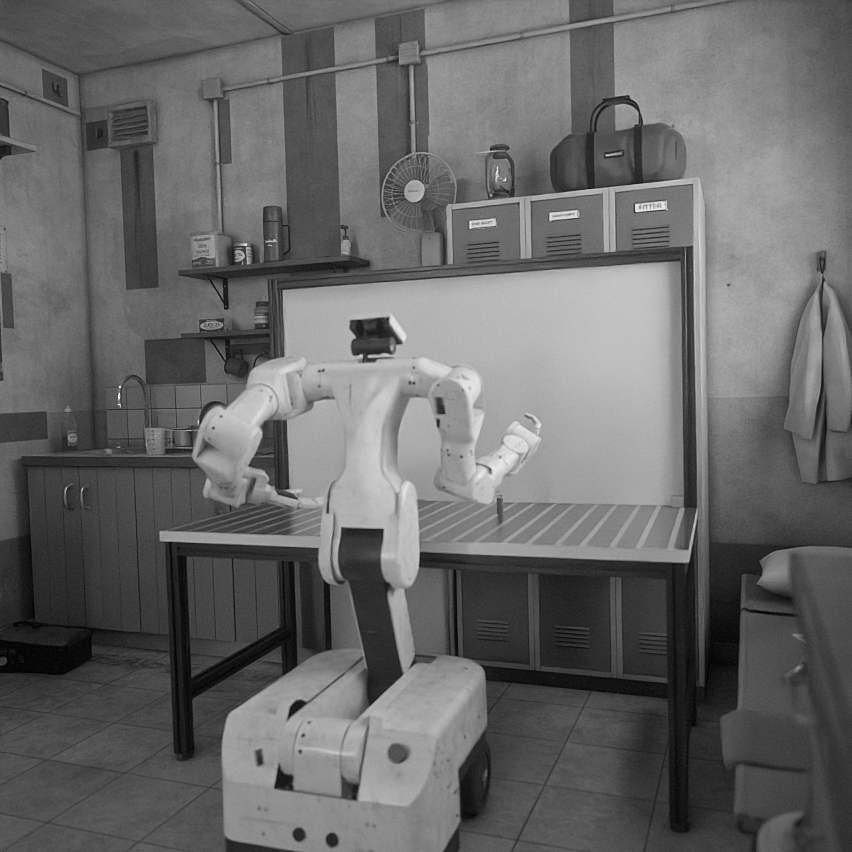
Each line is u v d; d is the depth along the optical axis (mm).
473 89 3555
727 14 3188
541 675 3134
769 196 3171
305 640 3360
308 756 1852
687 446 2704
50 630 3510
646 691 2999
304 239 3878
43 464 3773
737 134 3198
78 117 4284
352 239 3792
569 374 2857
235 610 3470
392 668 2212
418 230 3477
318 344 3163
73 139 4251
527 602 3126
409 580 2098
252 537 2443
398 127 3684
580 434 2855
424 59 3625
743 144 3193
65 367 4187
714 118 3224
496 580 3164
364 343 2164
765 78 3153
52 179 4120
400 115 3678
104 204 4272
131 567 3649
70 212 4227
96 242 4303
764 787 1499
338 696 2094
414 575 2133
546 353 2879
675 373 2742
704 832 2093
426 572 3155
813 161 3111
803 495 3185
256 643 3023
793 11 3107
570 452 2870
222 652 3586
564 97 3422
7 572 3849
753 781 1520
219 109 4002
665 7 3245
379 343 2150
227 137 3994
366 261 3736
